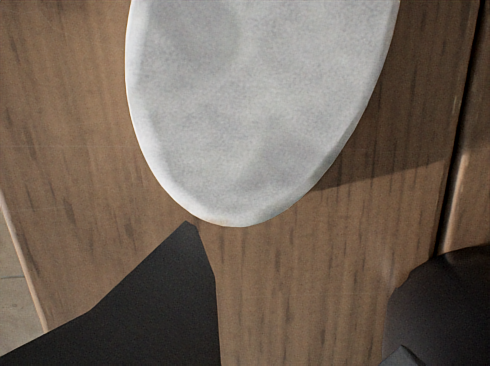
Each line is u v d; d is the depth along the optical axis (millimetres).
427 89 211
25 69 200
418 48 202
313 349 288
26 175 224
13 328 1563
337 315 275
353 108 202
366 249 252
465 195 238
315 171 216
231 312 270
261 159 212
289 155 211
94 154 220
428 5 193
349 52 190
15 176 224
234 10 181
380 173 230
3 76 201
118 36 195
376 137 221
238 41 186
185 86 194
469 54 205
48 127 212
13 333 1574
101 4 188
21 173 223
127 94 195
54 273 252
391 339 245
